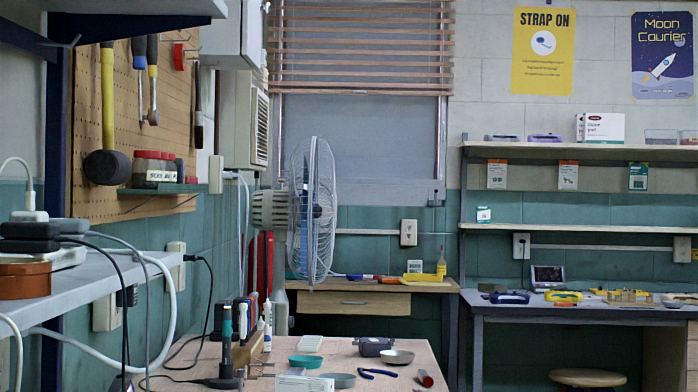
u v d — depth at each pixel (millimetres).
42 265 872
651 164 4623
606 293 4475
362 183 4680
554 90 4654
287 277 4345
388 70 4767
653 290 4655
